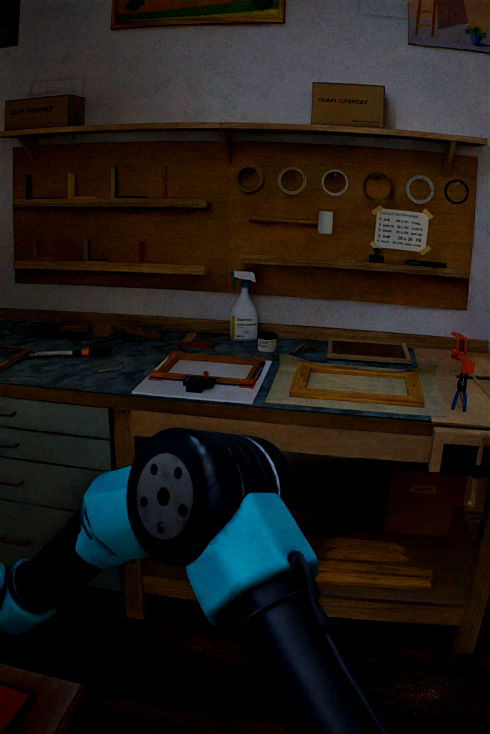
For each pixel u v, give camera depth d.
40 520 2.120
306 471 2.788
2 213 2.678
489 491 1.862
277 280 2.549
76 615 2.194
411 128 2.303
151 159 2.488
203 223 2.531
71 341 2.453
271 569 0.450
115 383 2.003
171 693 1.854
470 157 2.278
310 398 1.920
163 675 1.931
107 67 2.418
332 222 2.414
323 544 2.327
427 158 2.310
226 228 2.522
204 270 2.504
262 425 1.865
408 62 2.226
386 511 2.368
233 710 1.795
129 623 2.175
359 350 2.387
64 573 0.638
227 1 2.235
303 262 2.409
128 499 0.530
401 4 2.158
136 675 1.923
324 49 2.266
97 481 0.599
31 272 2.716
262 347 2.375
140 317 2.663
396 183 2.359
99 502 0.571
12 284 2.768
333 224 2.447
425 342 2.492
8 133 2.364
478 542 1.923
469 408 1.875
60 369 2.120
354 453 1.842
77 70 2.439
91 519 0.576
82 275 2.681
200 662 2.001
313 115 2.191
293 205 2.452
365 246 2.451
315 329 2.553
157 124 2.266
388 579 2.085
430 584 2.062
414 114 2.284
